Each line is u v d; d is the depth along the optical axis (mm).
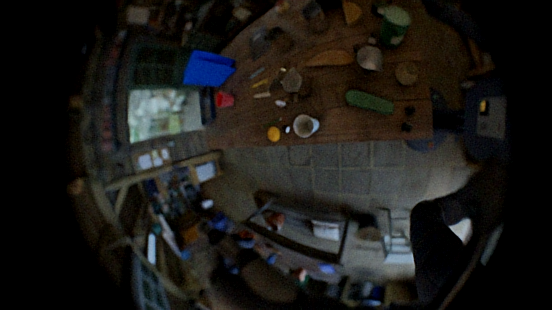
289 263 890
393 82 296
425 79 220
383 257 1036
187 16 924
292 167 1589
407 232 847
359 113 393
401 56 248
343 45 352
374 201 1081
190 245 2565
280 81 539
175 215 4114
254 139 715
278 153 1667
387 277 972
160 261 1165
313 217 1262
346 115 421
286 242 910
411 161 811
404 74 228
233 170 2472
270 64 546
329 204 1402
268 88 552
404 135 314
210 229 80
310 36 405
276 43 409
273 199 1708
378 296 821
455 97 407
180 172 2008
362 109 384
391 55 268
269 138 612
